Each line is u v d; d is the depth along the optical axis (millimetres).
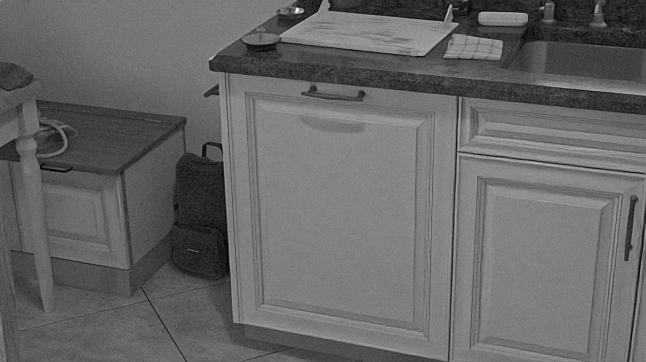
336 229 2803
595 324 2649
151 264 3500
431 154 2620
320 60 2649
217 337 3164
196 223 3452
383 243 2768
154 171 3438
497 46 2684
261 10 3330
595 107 2393
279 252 2897
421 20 2944
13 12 3672
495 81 2476
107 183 3250
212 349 3104
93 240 3370
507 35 2818
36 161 3112
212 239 3376
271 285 2950
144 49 3541
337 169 2730
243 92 2739
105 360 3063
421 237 2730
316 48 2744
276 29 2916
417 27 2879
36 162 3111
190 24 3441
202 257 3418
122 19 3525
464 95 2494
